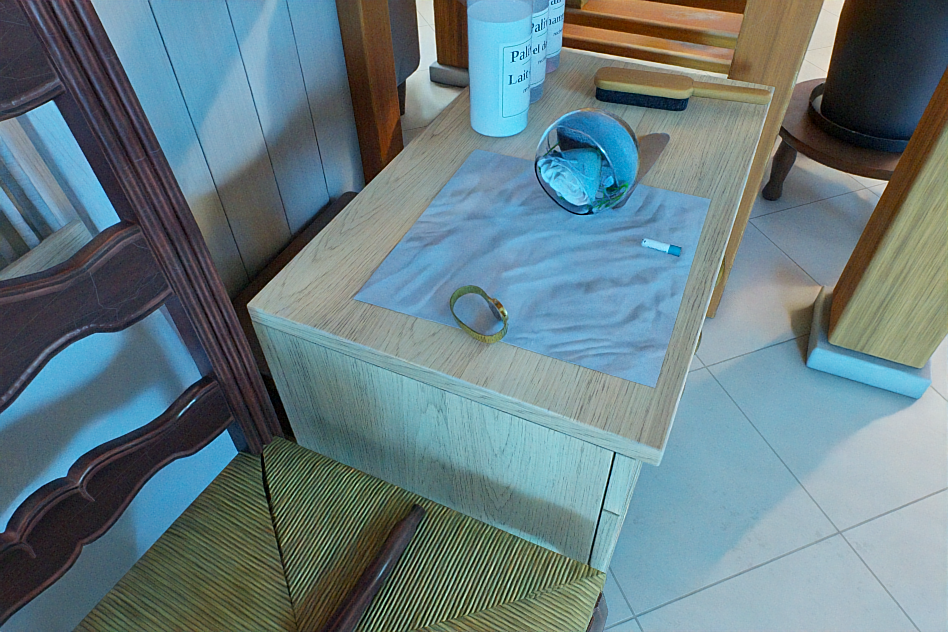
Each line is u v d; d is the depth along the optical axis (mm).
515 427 613
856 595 1045
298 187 1417
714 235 745
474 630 579
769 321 1476
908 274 1168
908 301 1202
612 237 744
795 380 1355
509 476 679
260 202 1317
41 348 487
